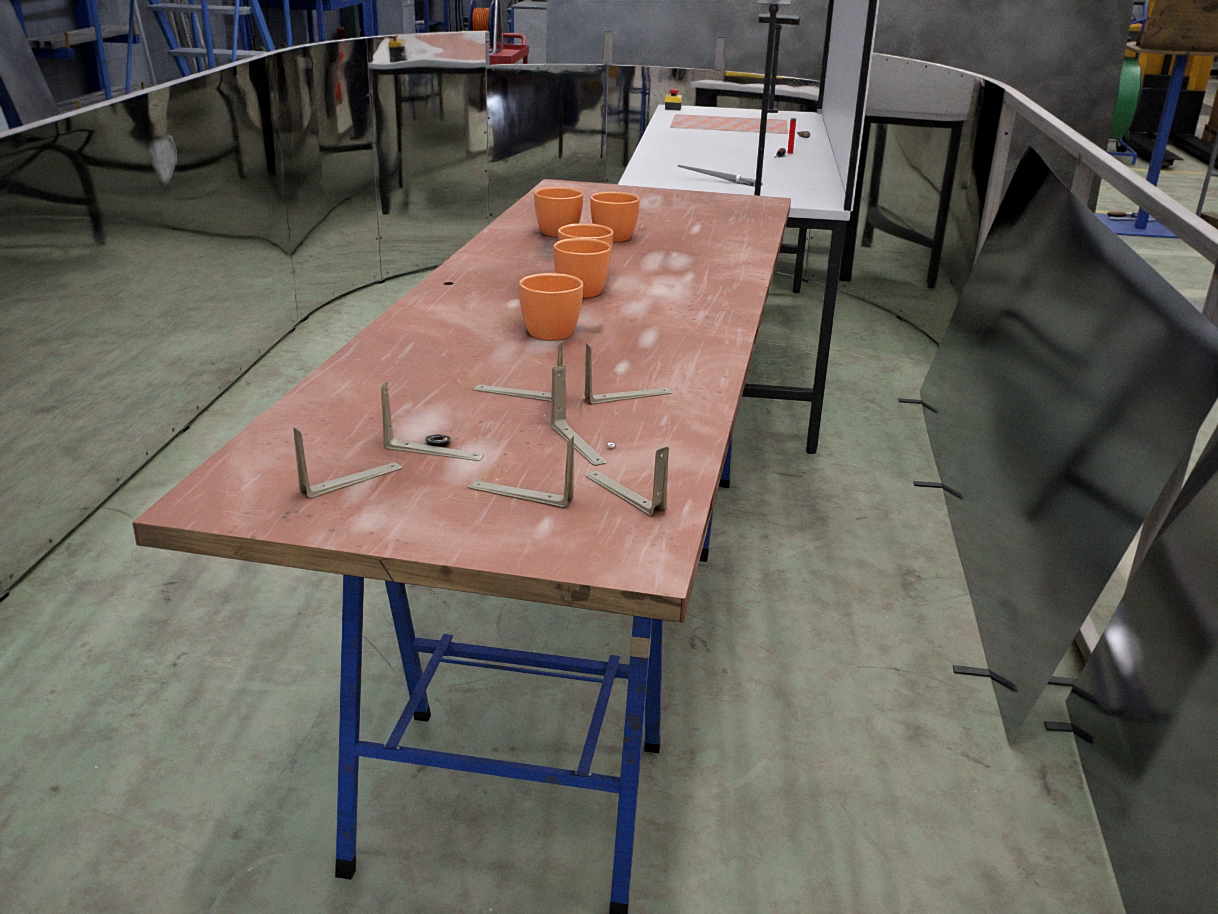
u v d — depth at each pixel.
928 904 2.008
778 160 3.908
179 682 2.501
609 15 5.954
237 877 2.013
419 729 2.386
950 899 2.020
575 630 2.727
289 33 6.645
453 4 13.062
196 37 6.716
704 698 2.509
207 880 2.005
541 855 2.082
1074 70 5.806
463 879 2.025
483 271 2.477
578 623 2.754
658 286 2.420
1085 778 2.315
